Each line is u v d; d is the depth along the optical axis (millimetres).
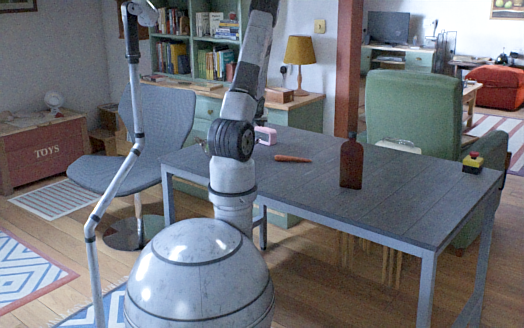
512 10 7144
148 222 3523
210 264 1563
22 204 3846
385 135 3073
